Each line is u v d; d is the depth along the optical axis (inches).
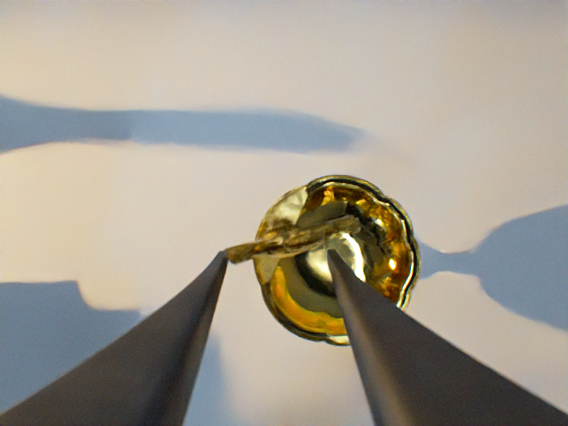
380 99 11.15
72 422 2.59
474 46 11.56
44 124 10.25
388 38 11.33
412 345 3.60
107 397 2.85
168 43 10.74
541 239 11.22
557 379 10.90
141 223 10.25
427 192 11.03
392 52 11.31
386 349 3.54
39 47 10.41
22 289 9.84
